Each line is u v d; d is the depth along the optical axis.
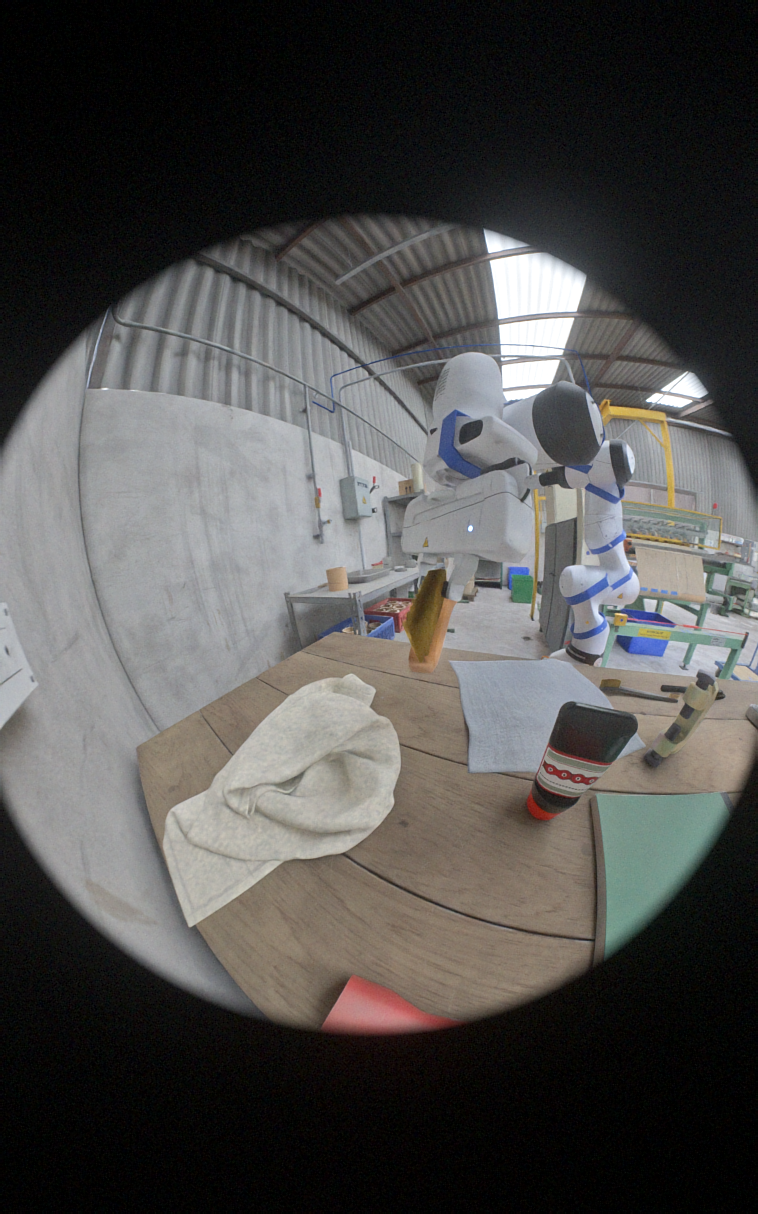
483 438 0.129
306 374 0.929
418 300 0.850
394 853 0.139
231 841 0.133
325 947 0.061
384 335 1.409
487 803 0.168
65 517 0.194
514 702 0.300
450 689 0.366
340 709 0.306
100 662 0.290
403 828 0.162
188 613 0.713
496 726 0.265
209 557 0.761
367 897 0.102
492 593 4.274
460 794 0.186
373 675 0.444
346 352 1.154
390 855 0.137
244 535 0.883
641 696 0.209
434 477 0.218
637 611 1.480
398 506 2.171
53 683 0.099
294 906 0.091
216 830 0.139
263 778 0.186
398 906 0.093
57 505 0.151
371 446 1.641
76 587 0.243
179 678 0.688
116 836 0.076
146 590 0.561
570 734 0.112
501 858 0.112
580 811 0.120
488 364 0.129
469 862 0.118
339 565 1.485
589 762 0.101
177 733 0.290
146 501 0.497
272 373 0.735
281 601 1.116
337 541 1.439
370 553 1.800
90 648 0.254
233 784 0.166
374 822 0.148
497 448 0.135
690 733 0.086
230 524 0.815
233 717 0.341
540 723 0.244
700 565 0.566
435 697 0.352
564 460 0.152
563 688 0.297
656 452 1.627
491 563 4.948
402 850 0.141
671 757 0.101
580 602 0.436
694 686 0.083
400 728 0.298
